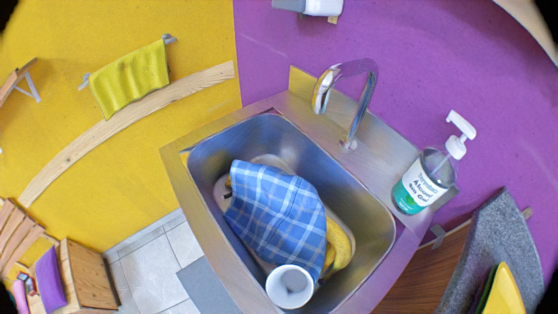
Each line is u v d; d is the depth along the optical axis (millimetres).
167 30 453
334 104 412
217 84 738
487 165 166
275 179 385
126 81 420
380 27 235
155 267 877
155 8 371
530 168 79
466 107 175
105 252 802
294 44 424
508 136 117
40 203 328
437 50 176
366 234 349
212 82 701
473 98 158
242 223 405
